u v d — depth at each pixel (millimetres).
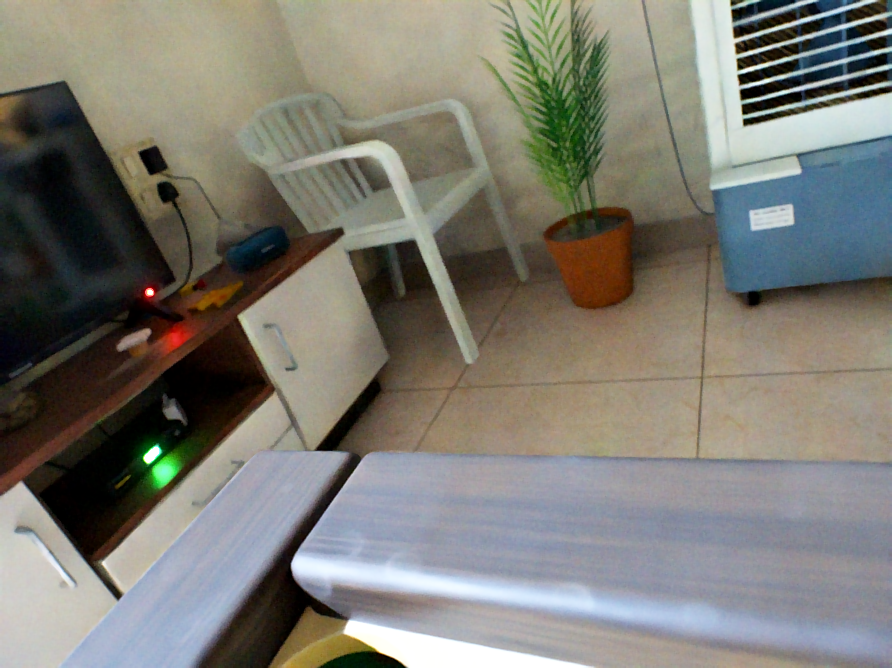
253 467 208
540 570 130
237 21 1815
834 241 1243
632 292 1708
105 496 1036
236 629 148
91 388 1007
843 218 1215
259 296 1235
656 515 133
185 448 1124
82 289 1115
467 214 2107
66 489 1135
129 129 1465
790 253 1289
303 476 193
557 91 1431
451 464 173
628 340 1495
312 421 1358
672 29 1584
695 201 1783
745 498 129
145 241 1239
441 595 137
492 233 2107
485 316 1900
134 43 1499
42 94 1085
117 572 936
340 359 1466
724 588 112
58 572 832
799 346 1253
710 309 1497
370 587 147
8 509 813
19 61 1257
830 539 114
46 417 951
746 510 126
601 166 1839
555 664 130
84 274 1121
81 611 883
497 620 131
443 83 1902
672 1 1552
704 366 1299
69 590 872
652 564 122
